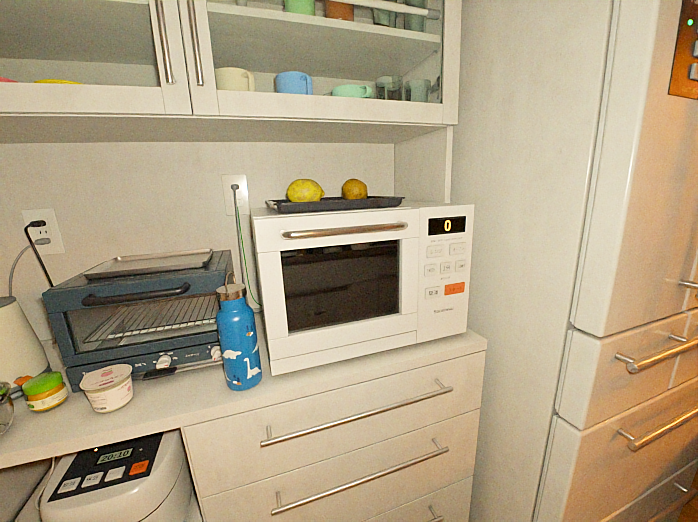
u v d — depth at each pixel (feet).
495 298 2.412
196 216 2.828
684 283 1.810
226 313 1.759
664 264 1.730
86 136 2.188
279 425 1.907
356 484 2.059
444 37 2.202
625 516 2.434
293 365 1.978
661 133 1.456
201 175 2.764
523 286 2.140
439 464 2.519
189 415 1.693
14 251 2.415
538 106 1.865
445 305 2.298
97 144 2.449
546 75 1.788
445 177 2.544
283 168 2.995
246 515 1.979
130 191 2.604
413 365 2.168
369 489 2.308
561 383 1.949
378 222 1.934
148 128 2.056
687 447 2.568
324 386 1.954
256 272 3.137
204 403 1.763
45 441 1.494
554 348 1.958
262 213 2.046
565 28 1.644
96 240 2.598
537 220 1.973
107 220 2.593
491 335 2.500
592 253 1.667
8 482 2.281
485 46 2.194
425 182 2.835
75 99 1.581
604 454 2.018
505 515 2.558
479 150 2.387
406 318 2.181
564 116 1.720
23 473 2.440
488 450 2.687
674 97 1.432
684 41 1.361
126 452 2.084
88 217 2.541
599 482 2.096
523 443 2.291
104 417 1.662
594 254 1.657
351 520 2.321
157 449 2.110
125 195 2.598
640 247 1.605
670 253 1.727
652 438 1.909
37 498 2.396
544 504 2.153
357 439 2.150
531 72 1.878
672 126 1.475
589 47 1.544
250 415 1.822
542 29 1.770
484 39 2.194
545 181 1.886
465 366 2.352
